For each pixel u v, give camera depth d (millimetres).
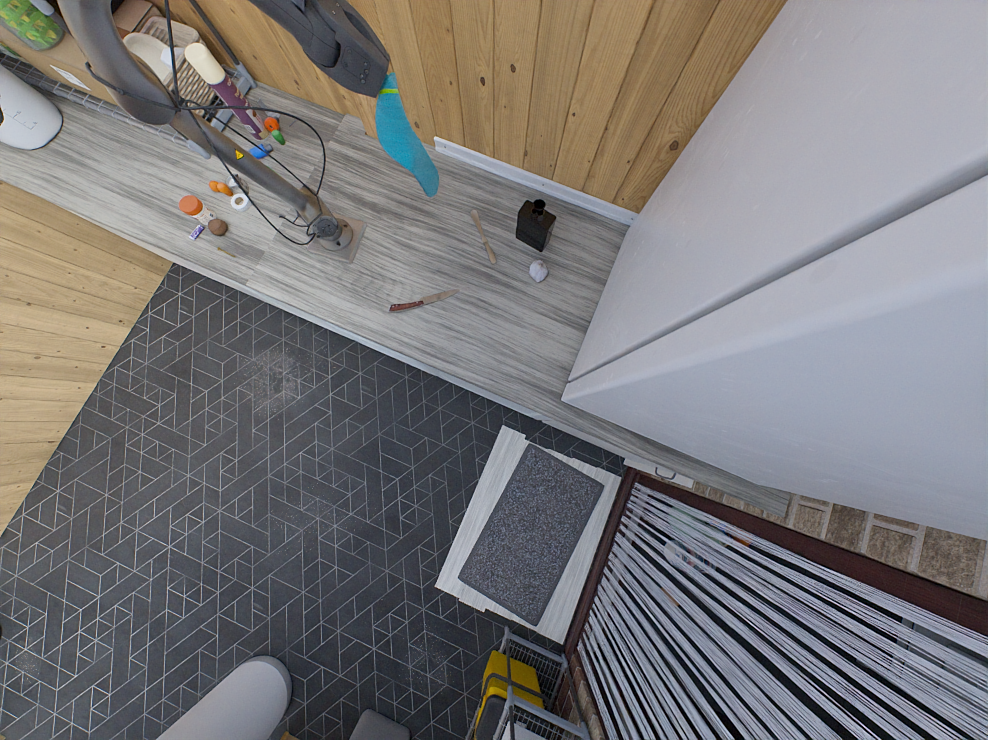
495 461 1700
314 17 437
